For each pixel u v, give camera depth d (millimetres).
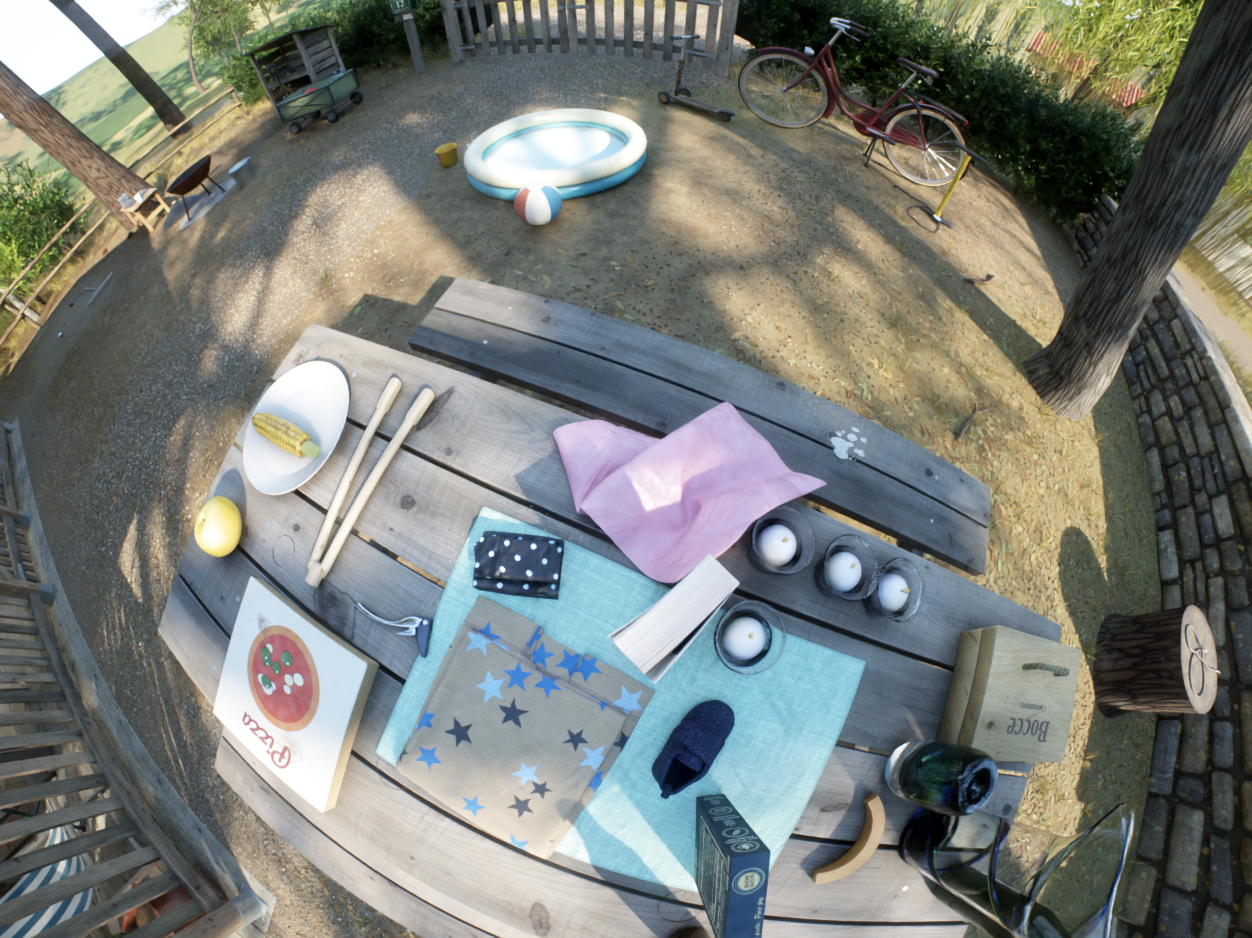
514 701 476
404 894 572
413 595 537
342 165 2332
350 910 806
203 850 791
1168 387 1225
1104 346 965
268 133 3247
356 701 456
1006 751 346
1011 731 355
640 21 4150
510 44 2957
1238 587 629
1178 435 1137
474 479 612
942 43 1627
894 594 476
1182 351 1099
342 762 433
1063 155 1785
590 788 445
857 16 1816
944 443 1425
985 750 353
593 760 451
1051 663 382
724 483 584
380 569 549
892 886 353
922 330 1632
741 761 457
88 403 1680
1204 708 504
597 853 414
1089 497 1320
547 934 359
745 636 464
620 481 534
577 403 998
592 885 395
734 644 467
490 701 480
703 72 2872
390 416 633
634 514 542
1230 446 770
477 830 431
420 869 392
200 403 1561
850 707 475
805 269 1736
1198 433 981
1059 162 1861
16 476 1467
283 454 610
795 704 482
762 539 518
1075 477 1365
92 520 1319
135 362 1758
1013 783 386
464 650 494
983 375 1558
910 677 482
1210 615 734
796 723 472
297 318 1704
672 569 485
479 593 538
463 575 546
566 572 547
